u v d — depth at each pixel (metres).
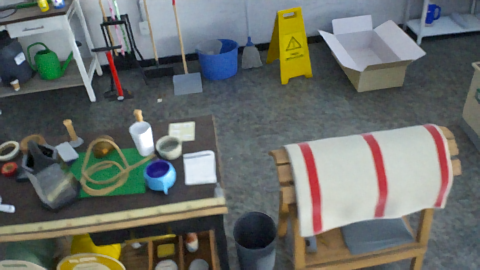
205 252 1.897
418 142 1.501
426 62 3.352
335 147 1.515
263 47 3.766
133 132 1.491
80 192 1.399
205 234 1.936
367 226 1.837
